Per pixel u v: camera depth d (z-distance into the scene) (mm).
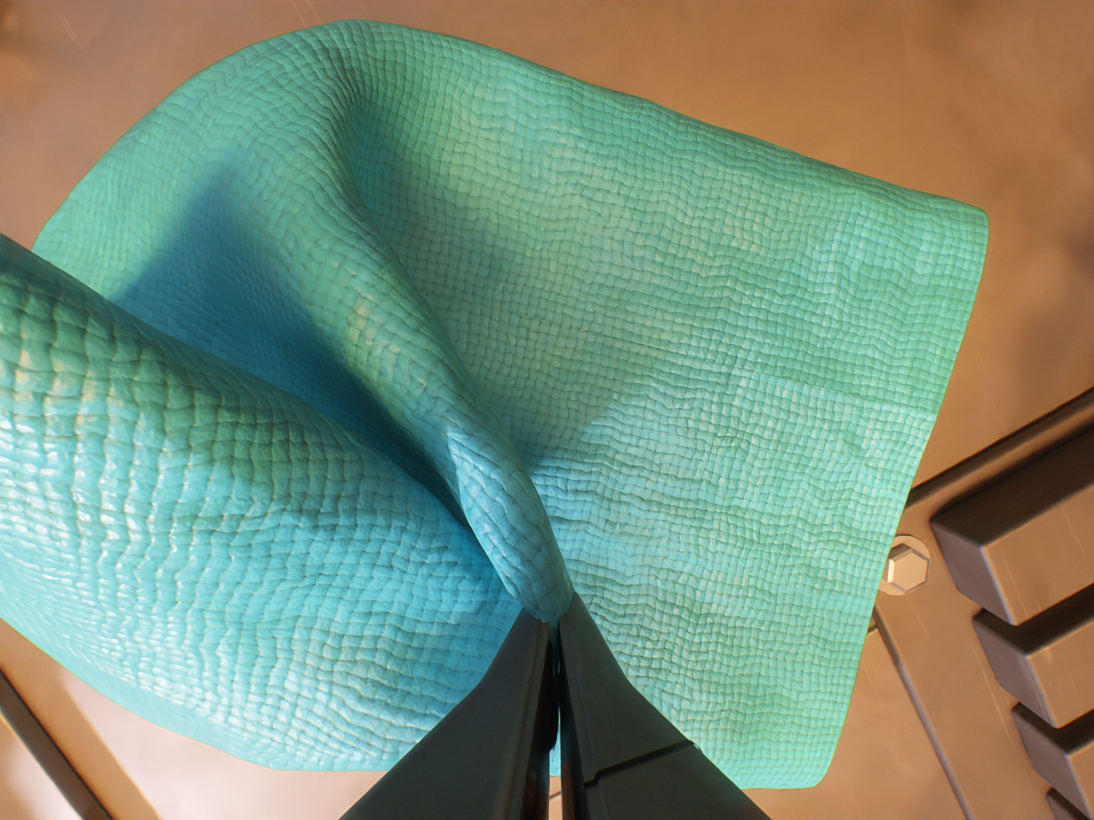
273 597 85
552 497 157
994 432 179
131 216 128
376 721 96
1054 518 153
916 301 155
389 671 96
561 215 146
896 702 190
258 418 73
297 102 104
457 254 148
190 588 79
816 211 149
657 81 162
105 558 73
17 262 57
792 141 165
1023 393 178
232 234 104
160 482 67
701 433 156
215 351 129
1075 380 178
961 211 154
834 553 166
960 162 168
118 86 156
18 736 172
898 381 159
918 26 162
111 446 64
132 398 63
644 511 158
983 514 164
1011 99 166
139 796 185
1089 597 164
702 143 146
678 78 162
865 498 165
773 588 164
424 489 91
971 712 185
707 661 159
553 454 155
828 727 167
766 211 147
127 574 75
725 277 150
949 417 178
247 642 91
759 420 157
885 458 163
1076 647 159
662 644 158
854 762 192
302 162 96
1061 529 154
